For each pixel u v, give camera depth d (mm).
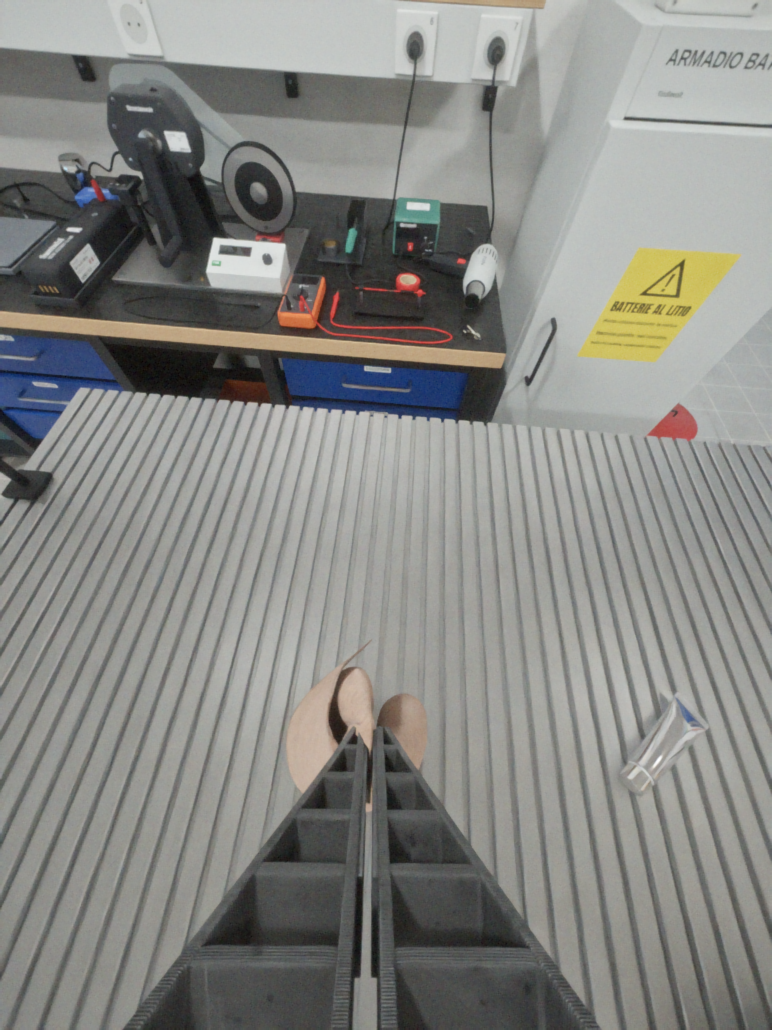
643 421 1351
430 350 862
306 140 1140
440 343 862
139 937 423
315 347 881
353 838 70
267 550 661
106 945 419
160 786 490
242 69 1029
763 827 491
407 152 1144
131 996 401
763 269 908
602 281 959
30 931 423
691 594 643
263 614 605
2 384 1158
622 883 465
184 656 570
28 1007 396
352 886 60
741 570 668
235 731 524
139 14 789
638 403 1283
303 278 911
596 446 805
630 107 726
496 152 1127
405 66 816
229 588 625
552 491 757
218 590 623
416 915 62
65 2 791
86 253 903
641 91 708
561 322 1060
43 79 1082
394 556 662
